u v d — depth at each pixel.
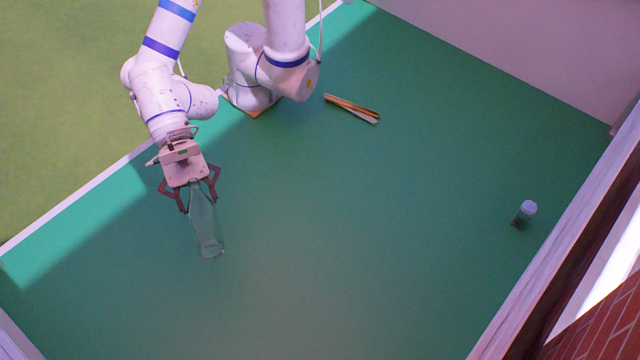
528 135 1.933
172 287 1.556
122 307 1.518
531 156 1.875
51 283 1.557
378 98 2.030
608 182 1.118
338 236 1.667
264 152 1.862
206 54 3.440
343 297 1.548
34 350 1.376
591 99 1.949
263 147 1.875
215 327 1.489
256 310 1.519
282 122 1.947
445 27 2.183
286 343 1.466
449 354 1.459
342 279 1.581
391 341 1.476
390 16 2.322
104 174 1.794
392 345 1.469
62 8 3.681
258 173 1.807
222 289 1.555
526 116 1.988
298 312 1.518
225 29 3.590
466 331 1.498
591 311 1.023
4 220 2.681
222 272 1.587
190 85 1.323
